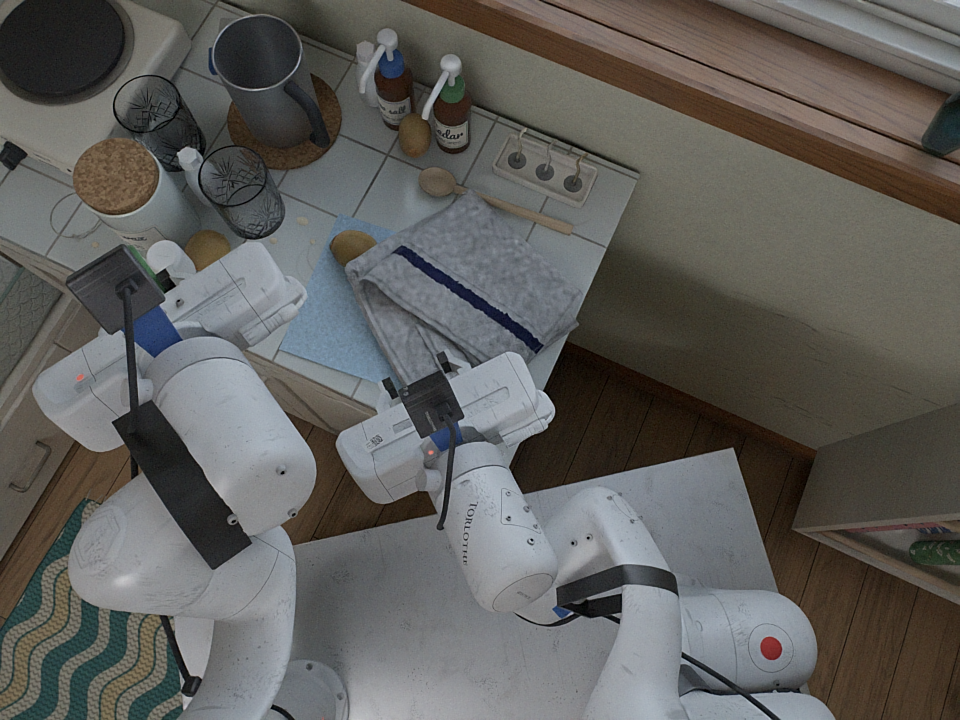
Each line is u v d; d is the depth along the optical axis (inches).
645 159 36.71
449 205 34.87
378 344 34.24
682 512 39.41
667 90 30.85
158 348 19.34
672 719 20.11
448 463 22.13
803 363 50.03
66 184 36.26
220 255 34.15
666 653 21.27
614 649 21.02
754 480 66.91
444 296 33.59
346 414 47.88
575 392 68.79
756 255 40.31
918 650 63.29
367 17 35.99
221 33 32.59
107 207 29.99
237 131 36.86
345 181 36.60
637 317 55.17
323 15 37.43
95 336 61.79
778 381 54.63
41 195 36.08
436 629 37.60
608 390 68.90
